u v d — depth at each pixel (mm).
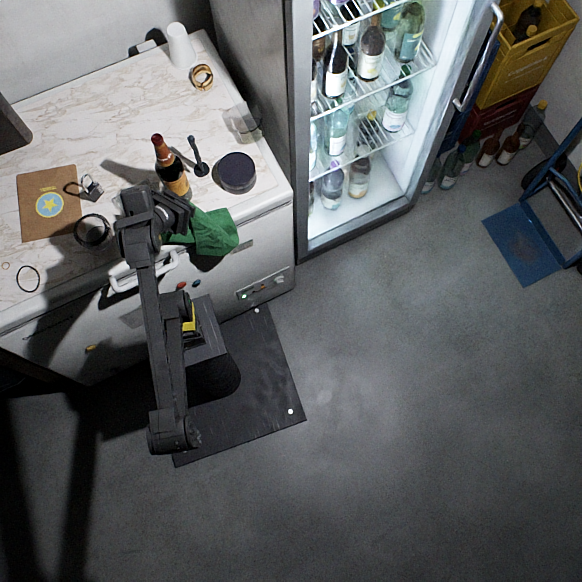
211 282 1875
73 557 2091
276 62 1331
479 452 2231
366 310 2383
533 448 2241
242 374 2282
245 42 1518
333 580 2090
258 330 2335
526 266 2450
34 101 1635
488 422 2265
